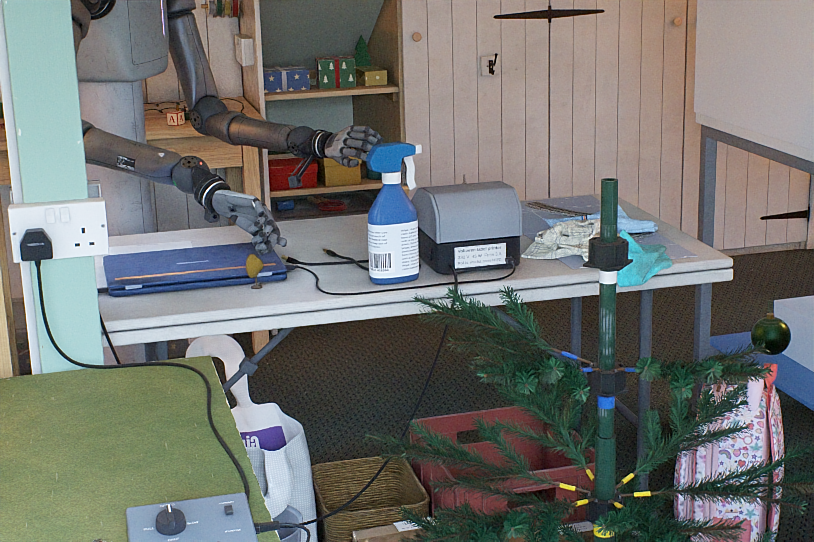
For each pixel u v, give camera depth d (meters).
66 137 2.155
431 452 2.175
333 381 4.178
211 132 3.339
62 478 1.824
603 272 2.016
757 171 5.282
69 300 2.224
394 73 4.912
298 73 4.847
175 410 2.045
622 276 2.592
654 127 5.126
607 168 5.123
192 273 2.591
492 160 5.001
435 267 2.608
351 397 4.047
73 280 2.217
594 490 2.123
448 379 4.167
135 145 2.671
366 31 5.188
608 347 2.046
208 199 2.608
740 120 3.377
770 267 5.210
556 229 2.727
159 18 3.191
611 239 2.000
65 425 2.000
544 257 2.693
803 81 3.092
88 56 3.080
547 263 2.669
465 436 3.747
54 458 1.888
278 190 4.887
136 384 2.154
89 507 1.738
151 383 2.156
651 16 5.008
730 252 5.371
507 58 4.914
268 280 2.592
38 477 1.829
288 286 2.569
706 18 3.486
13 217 2.130
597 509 2.105
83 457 1.888
